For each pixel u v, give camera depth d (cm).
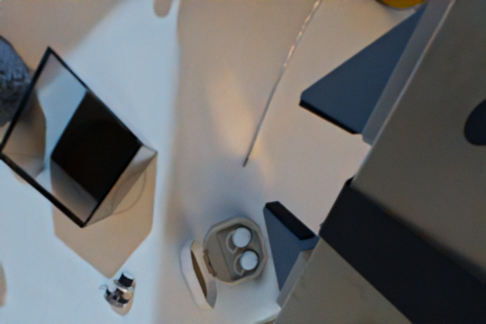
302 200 27.4
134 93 24.1
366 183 5.7
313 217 28.1
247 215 28.3
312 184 26.7
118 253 30.9
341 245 6.5
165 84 23.7
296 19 21.4
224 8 21.4
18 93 22.0
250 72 23.1
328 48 22.1
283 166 26.1
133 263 31.3
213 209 28.2
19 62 21.8
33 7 21.9
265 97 23.8
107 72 23.6
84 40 22.7
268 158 25.9
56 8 21.9
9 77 20.7
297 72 22.9
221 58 22.7
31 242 30.8
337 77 7.7
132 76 23.6
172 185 27.4
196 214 28.5
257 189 27.1
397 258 5.4
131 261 31.3
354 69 7.2
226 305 33.2
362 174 5.7
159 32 22.2
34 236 30.5
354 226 6.0
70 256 31.4
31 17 22.2
